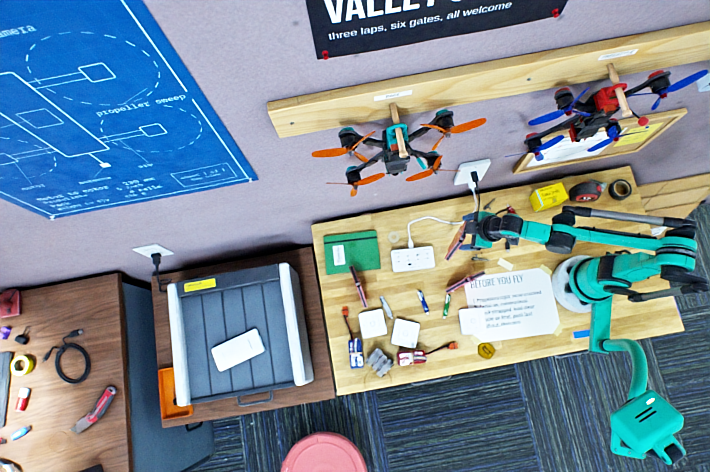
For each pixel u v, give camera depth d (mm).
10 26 496
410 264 1272
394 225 1320
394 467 1968
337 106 739
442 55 689
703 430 1934
